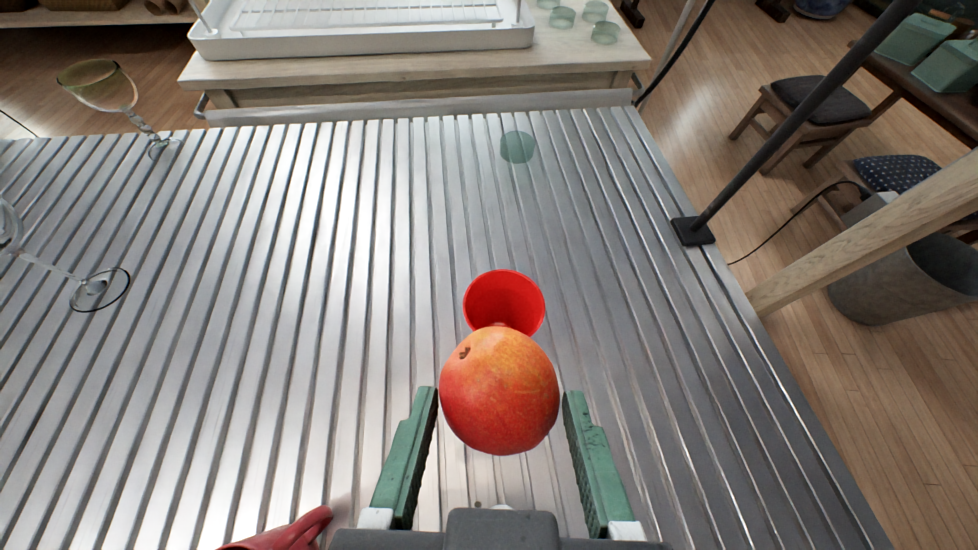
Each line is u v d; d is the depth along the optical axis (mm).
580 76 905
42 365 446
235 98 837
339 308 500
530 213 606
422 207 607
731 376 461
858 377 1222
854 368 1239
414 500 139
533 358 172
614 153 698
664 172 671
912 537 980
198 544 364
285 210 596
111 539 355
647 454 409
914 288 1123
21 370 442
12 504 368
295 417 421
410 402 435
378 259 547
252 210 594
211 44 763
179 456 396
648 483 393
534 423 165
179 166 646
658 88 2180
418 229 581
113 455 395
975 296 1108
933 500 1030
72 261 530
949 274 1203
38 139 676
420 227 583
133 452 401
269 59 806
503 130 738
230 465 392
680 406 439
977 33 1502
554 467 407
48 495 373
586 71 855
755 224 1593
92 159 650
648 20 2689
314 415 422
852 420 1145
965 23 1469
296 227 586
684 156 1837
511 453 174
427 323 491
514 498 382
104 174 630
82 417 415
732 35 2589
